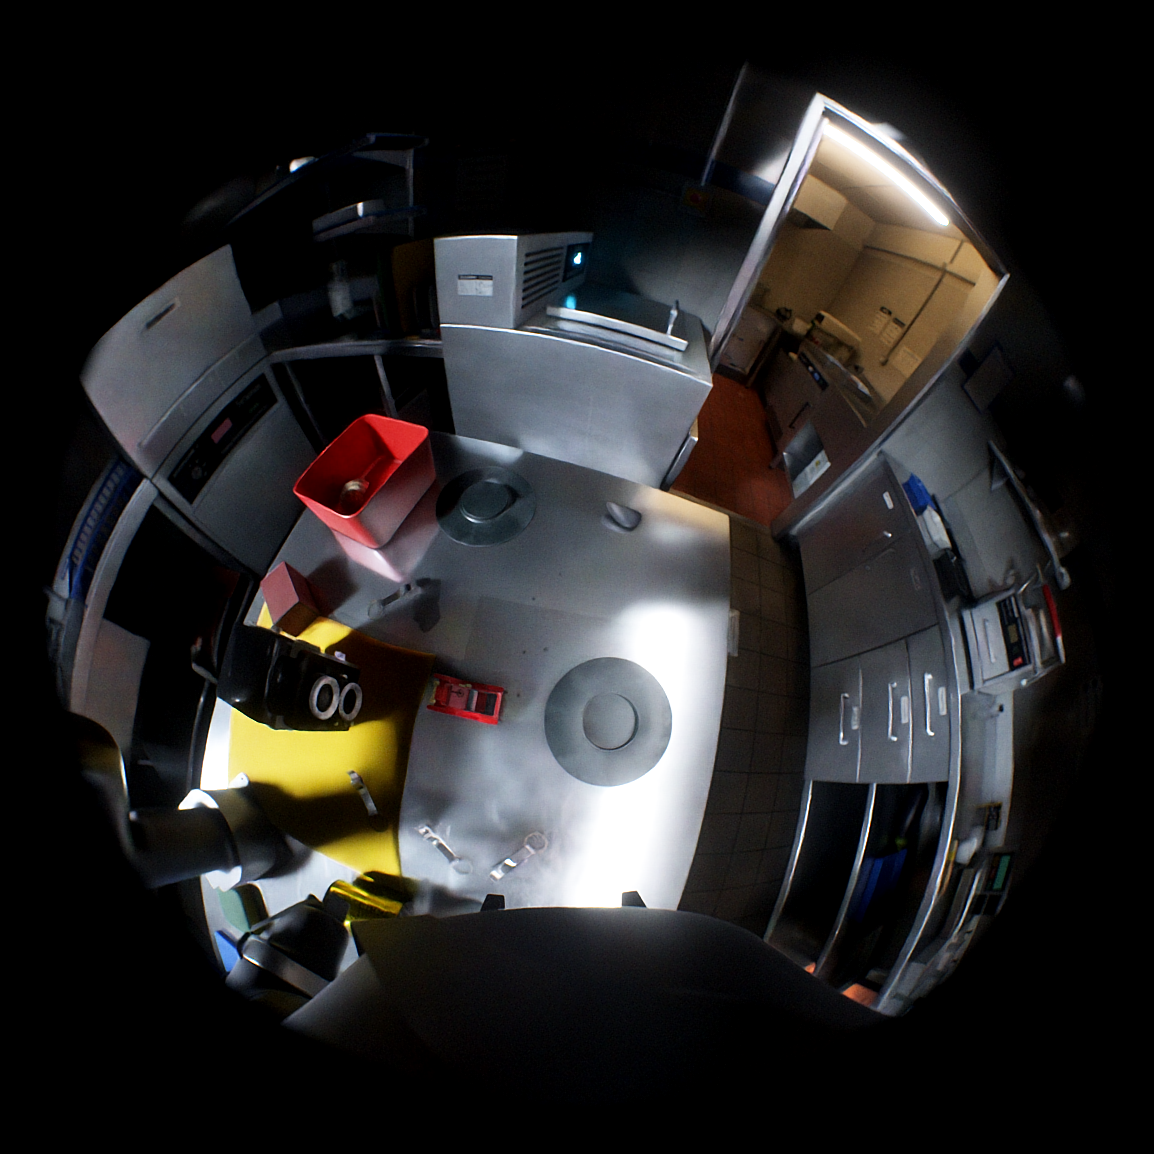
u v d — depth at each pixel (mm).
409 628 332
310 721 185
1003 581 544
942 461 803
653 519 463
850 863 735
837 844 794
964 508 813
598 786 281
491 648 341
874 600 939
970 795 286
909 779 503
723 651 386
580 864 246
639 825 275
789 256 1662
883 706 743
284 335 678
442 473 439
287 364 678
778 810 1034
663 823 279
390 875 196
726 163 290
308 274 651
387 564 360
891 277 950
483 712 282
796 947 514
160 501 360
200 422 430
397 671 306
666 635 384
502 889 218
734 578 1557
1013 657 316
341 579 338
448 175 398
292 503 1058
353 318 685
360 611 327
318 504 283
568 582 394
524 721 312
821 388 1481
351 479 391
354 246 596
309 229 424
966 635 558
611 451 764
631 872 247
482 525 405
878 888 421
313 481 319
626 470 810
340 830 205
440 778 266
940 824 456
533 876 232
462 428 790
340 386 1355
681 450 708
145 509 291
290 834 177
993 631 421
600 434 723
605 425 696
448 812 251
